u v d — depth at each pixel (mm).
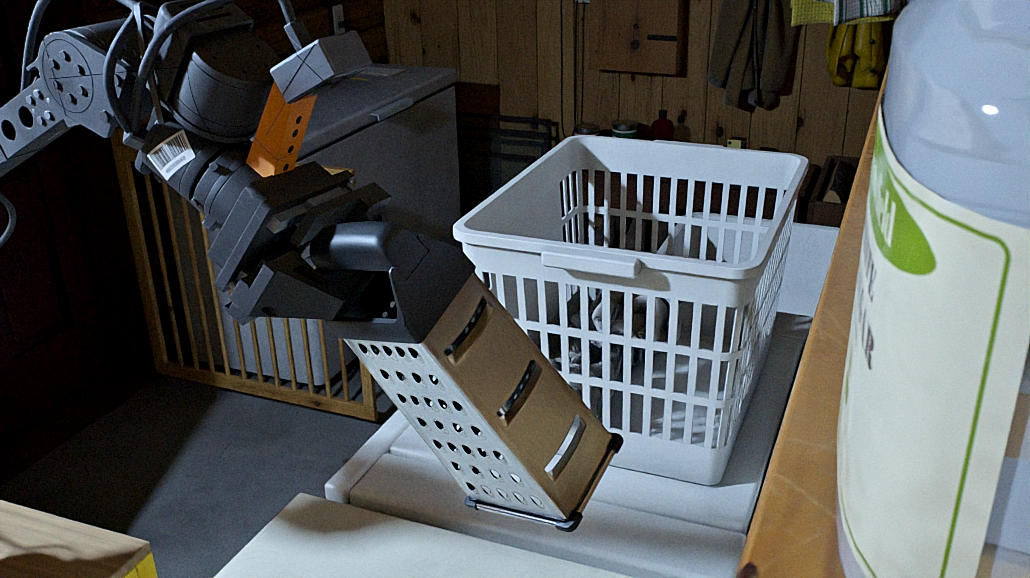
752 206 3655
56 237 3027
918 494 190
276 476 2764
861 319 225
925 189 177
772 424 1278
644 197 3811
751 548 252
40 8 663
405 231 551
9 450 2901
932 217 175
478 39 4221
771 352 1459
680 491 1150
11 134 747
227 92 572
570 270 1086
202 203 612
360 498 1170
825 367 337
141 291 3145
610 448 668
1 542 1265
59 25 2832
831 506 266
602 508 1130
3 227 2845
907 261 186
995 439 172
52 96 635
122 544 1259
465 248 1135
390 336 569
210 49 574
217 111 580
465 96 4354
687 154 1418
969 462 177
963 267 169
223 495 2685
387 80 3545
